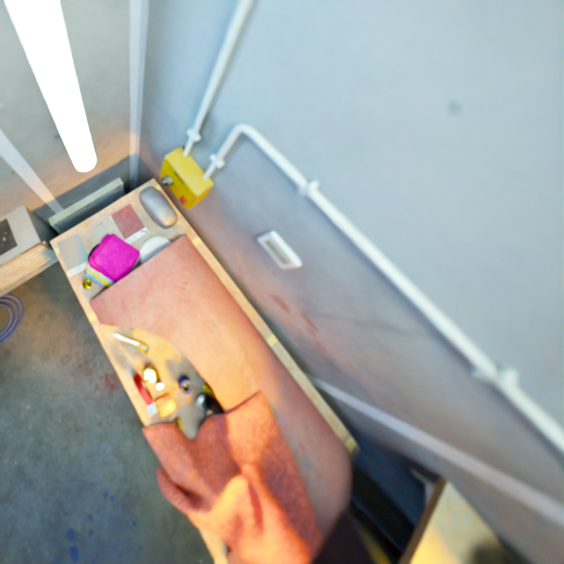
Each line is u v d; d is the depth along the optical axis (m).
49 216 1.318
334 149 0.367
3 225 1.004
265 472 0.556
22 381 1.270
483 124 0.211
